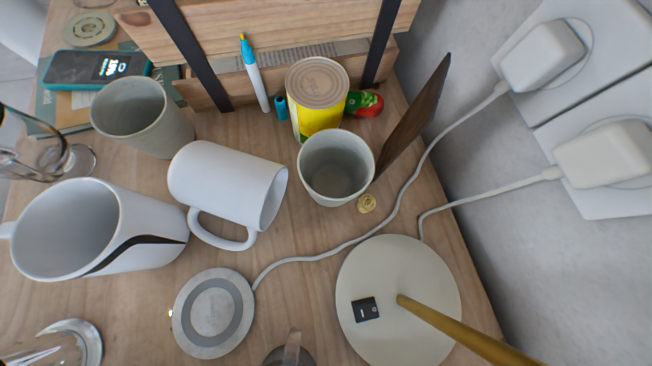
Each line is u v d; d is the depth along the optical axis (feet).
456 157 1.020
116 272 0.701
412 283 0.857
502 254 0.880
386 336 0.804
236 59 1.231
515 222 0.797
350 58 1.045
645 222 0.495
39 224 0.649
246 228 0.993
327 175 1.055
